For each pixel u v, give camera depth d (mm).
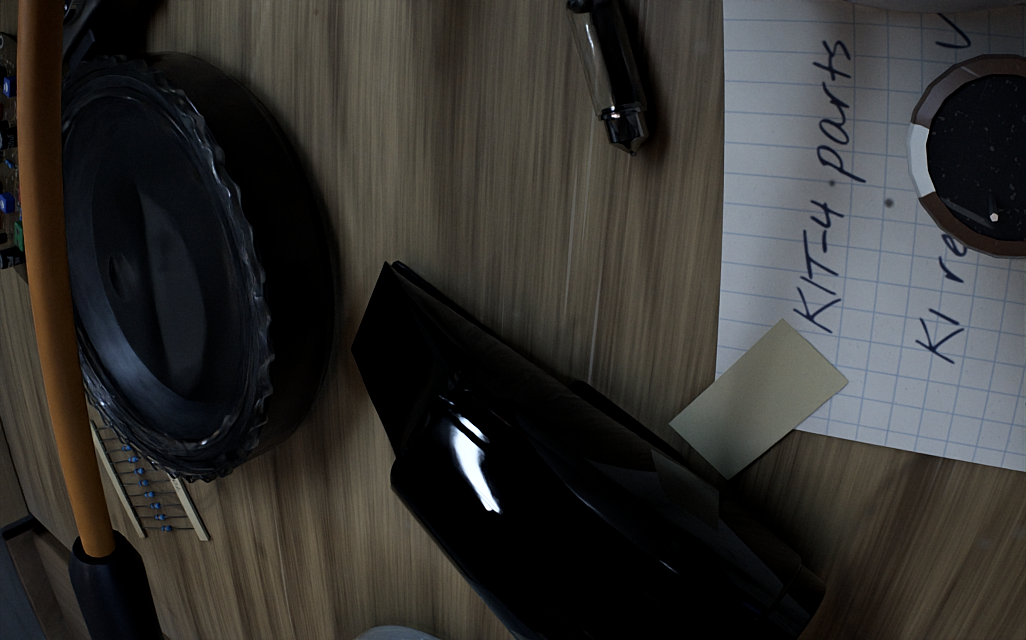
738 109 111
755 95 109
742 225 117
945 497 112
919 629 120
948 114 66
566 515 113
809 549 129
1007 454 103
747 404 126
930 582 117
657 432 139
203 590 271
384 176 154
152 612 85
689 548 109
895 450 115
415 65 141
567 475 116
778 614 104
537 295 143
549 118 130
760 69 107
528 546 113
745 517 118
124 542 81
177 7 175
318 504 204
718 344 126
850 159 104
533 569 112
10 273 289
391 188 154
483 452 120
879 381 112
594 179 129
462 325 140
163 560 283
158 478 258
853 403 116
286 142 163
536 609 112
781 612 104
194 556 264
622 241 130
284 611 238
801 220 112
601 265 134
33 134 56
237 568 246
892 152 101
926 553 116
